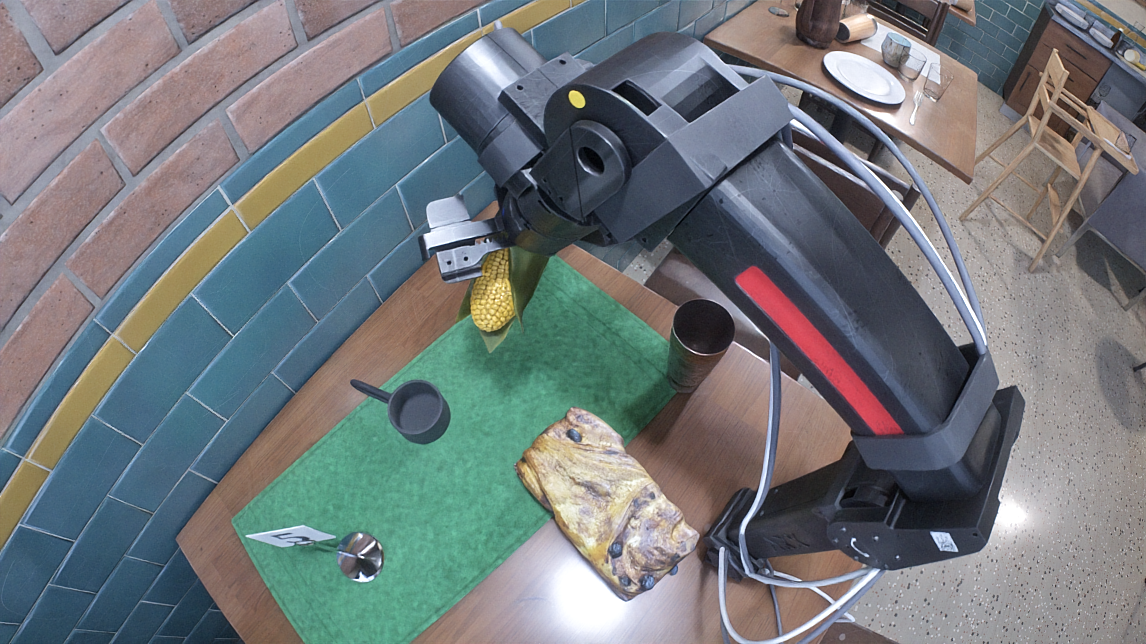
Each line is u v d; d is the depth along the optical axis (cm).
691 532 47.0
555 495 48.2
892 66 115.7
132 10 24.5
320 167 53.7
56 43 20.0
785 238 16.9
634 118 16.4
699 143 16.3
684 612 53.5
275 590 54.0
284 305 60.1
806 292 17.2
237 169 44.1
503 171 24.3
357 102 52.6
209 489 61.5
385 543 58.2
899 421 17.7
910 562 21.0
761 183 17.3
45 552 35.0
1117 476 114.8
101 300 35.8
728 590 54.5
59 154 25.2
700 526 58.9
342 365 71.6
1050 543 108.9
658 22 96.6
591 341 71.9
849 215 18.2
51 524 35.4
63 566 38.0
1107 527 105.8
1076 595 96.5
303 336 66.1
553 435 52.1
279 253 55.2
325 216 58.7
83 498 39.7
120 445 43.7
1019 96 214.5
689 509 60.1
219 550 56.6
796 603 52.7
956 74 118.6
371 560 56.1
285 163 49.1
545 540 58.8
